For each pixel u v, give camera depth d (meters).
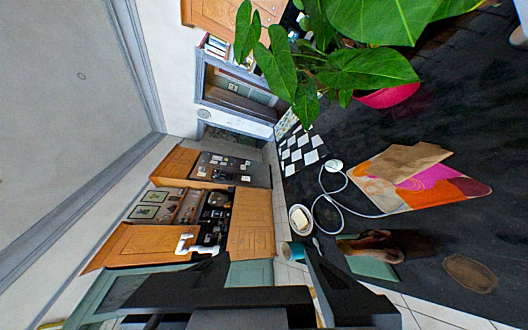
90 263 1.347
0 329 1.126
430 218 0.286
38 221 1.489
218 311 0.051
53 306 1.284
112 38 1.554
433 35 0.394
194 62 1.991
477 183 0.249
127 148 2.476
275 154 3.293
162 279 0.065
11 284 1.280
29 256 1.409
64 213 1.709
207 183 2.331
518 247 0.202
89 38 1.347
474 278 0.223
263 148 4.399
